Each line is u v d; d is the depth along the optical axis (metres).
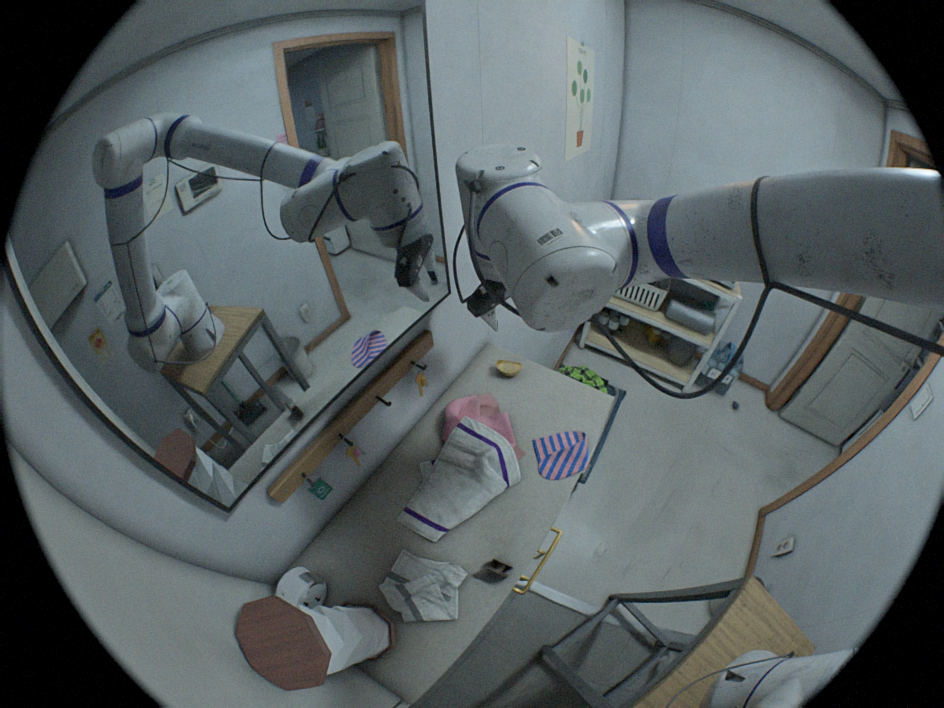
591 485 1.382
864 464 0.414
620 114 1.228
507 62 0.422
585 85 0.740
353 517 0.516
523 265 0.250
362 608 0.372
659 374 1.760
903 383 0.575
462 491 0.556
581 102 0.765
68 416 0.074
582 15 0.526
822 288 0.116
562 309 0.266
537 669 0.748
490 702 0.627
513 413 0.686
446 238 0.522
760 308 0.164
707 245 0.195
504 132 0.523
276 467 0.360
